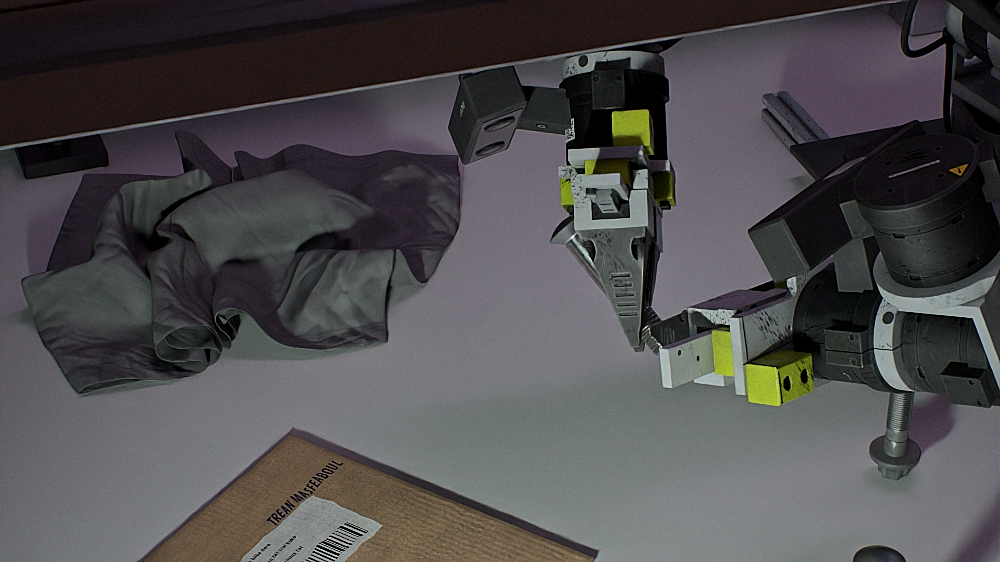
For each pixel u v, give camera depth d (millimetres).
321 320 1524
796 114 1734
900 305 1142
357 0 411
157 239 1607
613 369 1500
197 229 1574
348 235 1581
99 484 1400
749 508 1386
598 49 427
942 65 1837
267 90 407
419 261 1590
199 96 403
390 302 1560
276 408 1463
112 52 395
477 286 1577
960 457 1428
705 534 1366
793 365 1194
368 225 1602
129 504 1384
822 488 1402
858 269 1195
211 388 1480
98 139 1709
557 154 1721
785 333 1220
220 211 1574
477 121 1282
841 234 1167
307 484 1394
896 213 1110
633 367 1502
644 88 1325
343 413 1459
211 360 1502
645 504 1388
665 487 1402
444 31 413
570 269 1595
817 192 1165
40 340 1521
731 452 1430
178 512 1379
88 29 400
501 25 416
